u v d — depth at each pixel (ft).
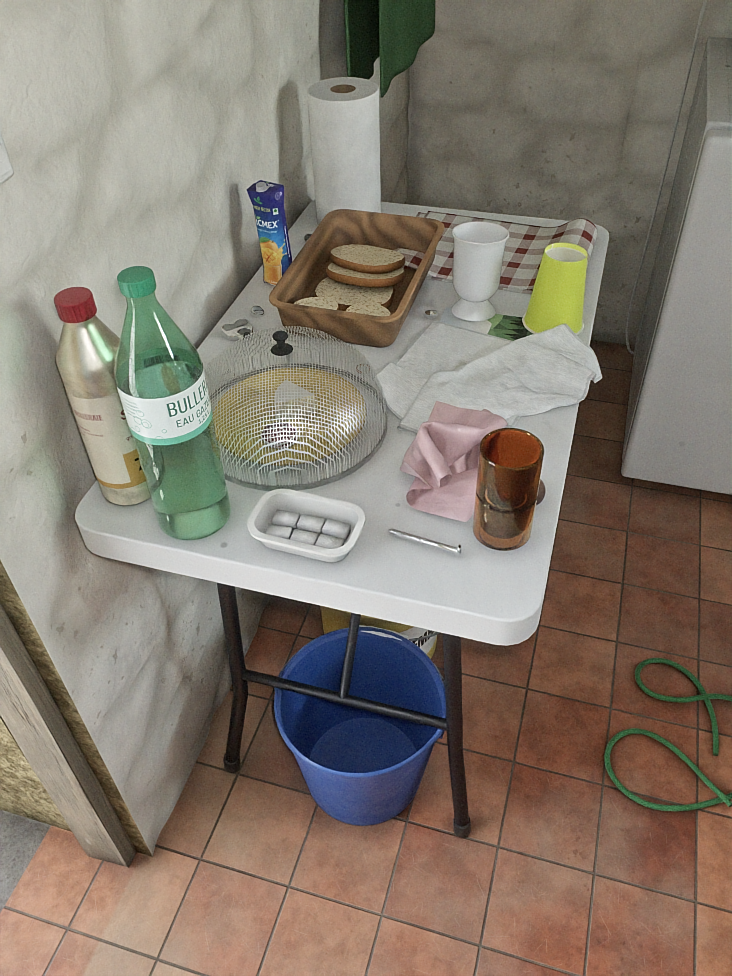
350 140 4.353
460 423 3.233
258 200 3.994
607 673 5.354
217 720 5.193
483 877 4.458
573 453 6.907
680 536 6.199
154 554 3.069
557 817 4.683
